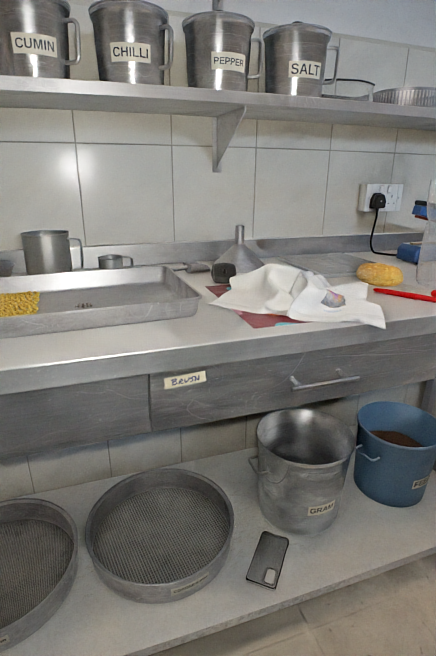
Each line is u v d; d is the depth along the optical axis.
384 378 0.831
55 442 0.640
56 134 1.000
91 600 0.970
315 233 1.333
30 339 0.641
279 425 1.296
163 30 0.860
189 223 1.186
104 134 1.035
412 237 1.440
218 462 1.450
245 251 1.099
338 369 0.776
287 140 1.196
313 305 0.763
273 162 1.205
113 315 0.685
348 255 1.287
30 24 0.754
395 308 0.806
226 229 1.229
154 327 0.695
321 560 1.080
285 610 1.110
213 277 0.980
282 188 1.242
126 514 1.217
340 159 1.272
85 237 1.106
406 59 1.228
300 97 0.927
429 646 1.019
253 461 1.457
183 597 0.978
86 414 0.641
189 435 1.447
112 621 0.924
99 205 1.090
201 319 0.735
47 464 1.304
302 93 0.970
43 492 1.302
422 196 1.421
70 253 1.006
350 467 1.429
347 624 1.074
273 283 0.809
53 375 0.570
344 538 1.147
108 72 0.847
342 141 1.253
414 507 1.255
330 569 1.055
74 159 1.033
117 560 1.070
